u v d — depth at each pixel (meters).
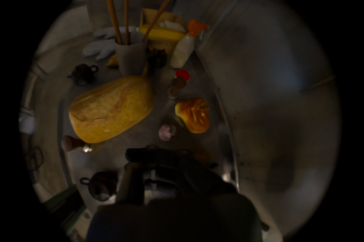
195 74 0.422
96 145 0.192
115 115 0.156
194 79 0.409
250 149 0.259
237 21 0.151
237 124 0.304
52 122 0.444
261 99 0.200
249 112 0.249
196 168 0.055
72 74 0.131
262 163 0.211
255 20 0.102
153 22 0.124
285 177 0.124
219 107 0.346
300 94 0.087
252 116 0.241
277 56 0.110
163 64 0.313
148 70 0.321
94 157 0.181
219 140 0.379
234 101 0.297
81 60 0.189
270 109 0.178
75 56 0.688
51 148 0.373
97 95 0.131
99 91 0.135
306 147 0.079
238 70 0.243
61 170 0.401
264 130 0.206
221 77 0.321
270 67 0.143
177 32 0.259
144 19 0.305
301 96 0.086
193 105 0.308
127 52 0.169
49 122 0.406
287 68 0.099
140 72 0.285
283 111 0.142
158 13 0.102
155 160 0.077
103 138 0.168
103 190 0.126
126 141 0.239
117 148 0.222
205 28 0.196
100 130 0.147
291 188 0.093
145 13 0.264
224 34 0.223
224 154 0.359
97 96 0.130
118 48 0.150
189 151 0.082
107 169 0.191
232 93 0.296
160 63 0.301
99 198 0.113
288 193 0.096
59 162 0.414
